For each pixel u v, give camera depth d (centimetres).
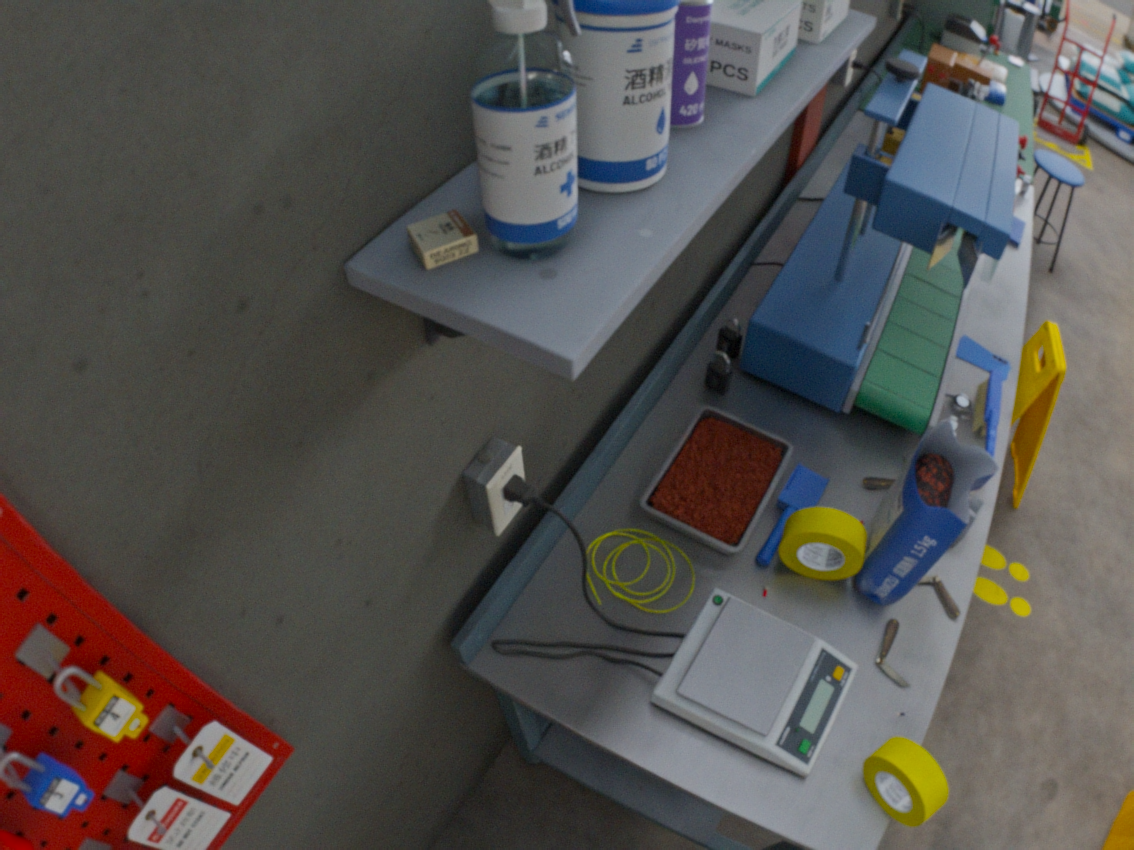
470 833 161.4
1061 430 237.0
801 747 95.3
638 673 107.9
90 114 29.2
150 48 30.4
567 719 103.5
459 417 85.1
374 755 103.4
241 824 73.9
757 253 165.3
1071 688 175.5
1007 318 157.3
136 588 47.8
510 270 53.9
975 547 119.2
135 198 35.2
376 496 75.8
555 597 115.8
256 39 37.0
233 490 54.9
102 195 32.8
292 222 48.6
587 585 117.1
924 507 92.5
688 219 57.9
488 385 88.1
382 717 100.5
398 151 55.1
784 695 97.5
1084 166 380.2
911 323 141.7
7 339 30.4
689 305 151.5
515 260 54.6
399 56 49.3
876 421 137.1
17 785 31.1
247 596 61.7
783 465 126.1
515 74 47.9
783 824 92.2
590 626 112.7
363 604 82.5
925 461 105.6
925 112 126.8
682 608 114.4
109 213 33.9
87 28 25.7
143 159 34.3
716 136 67.0
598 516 124.9
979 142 120.7
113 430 41.0
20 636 35.4
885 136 126.9
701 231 137.2
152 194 36.2
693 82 63.6
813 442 134.1
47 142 27.4
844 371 128.1
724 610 106.0
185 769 51.6
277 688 71.9
